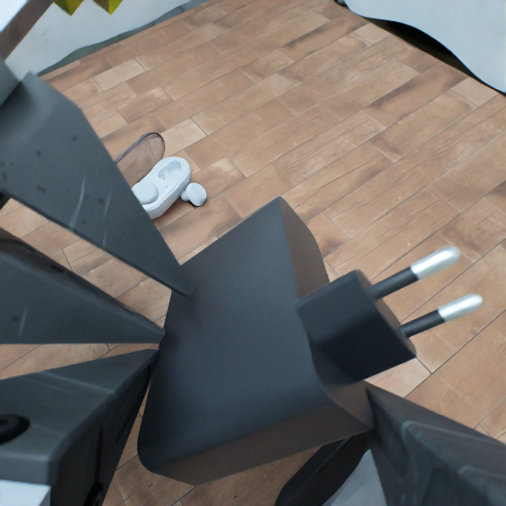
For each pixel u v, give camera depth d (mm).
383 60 433
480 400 241
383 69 424
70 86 465
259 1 529
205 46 483
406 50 439
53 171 74
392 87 407
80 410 54
